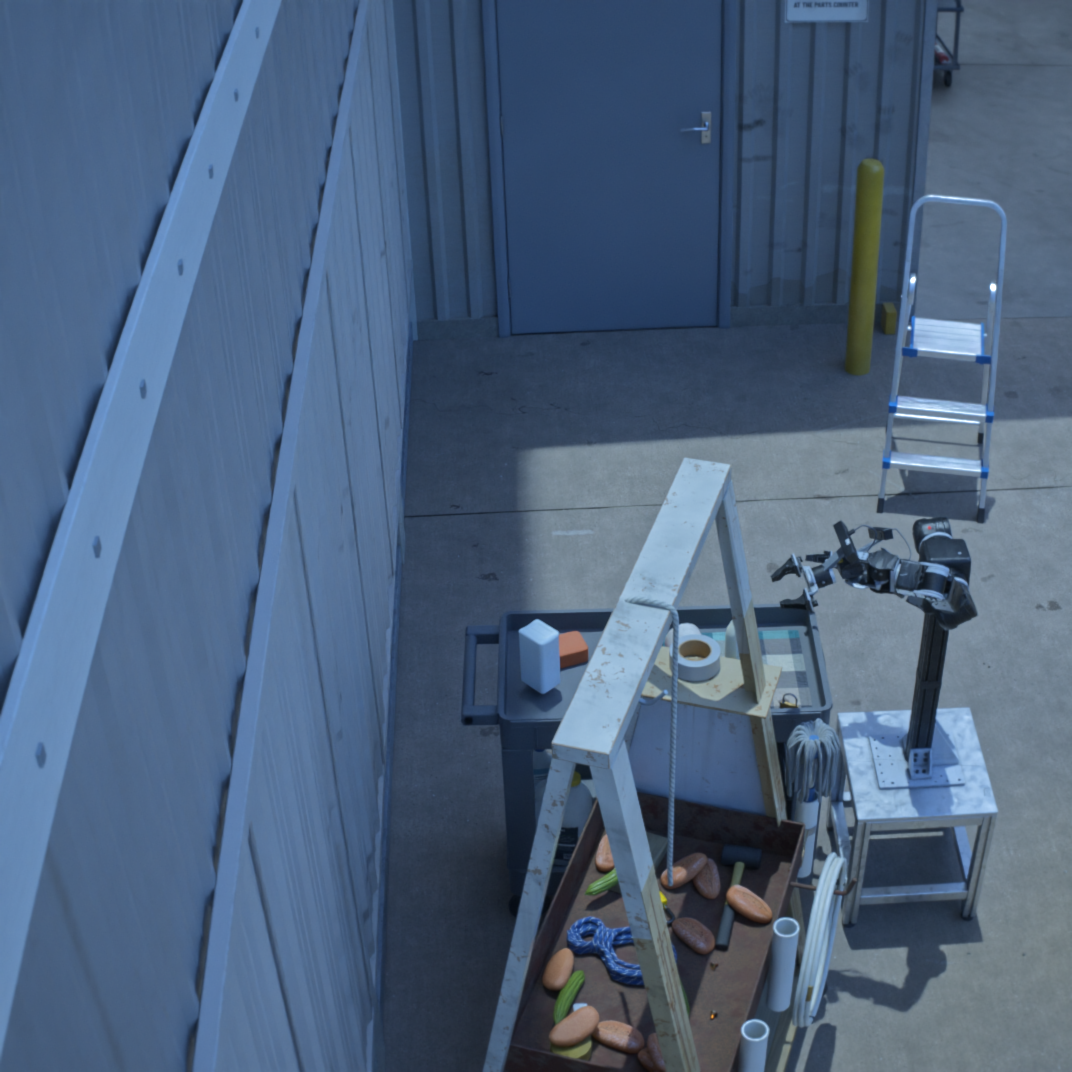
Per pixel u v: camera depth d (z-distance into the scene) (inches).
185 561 88.43
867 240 281.05
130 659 76.19
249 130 118.22
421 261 303.08
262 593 111.02
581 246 301.30
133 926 73.04
